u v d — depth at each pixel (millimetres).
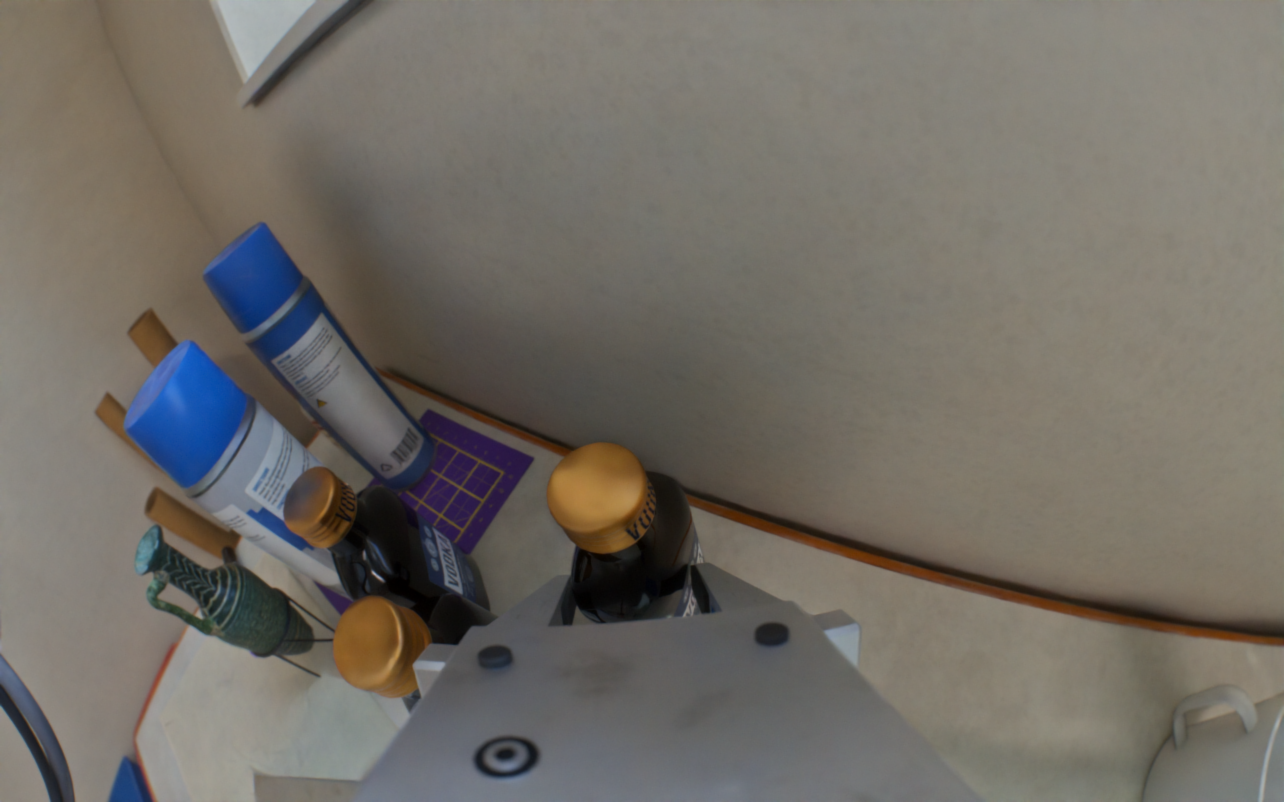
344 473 344
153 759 145
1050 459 131
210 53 173
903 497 194
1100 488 124
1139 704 110
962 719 153
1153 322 76
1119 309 82
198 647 234
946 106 78
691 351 192
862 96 88
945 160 88
